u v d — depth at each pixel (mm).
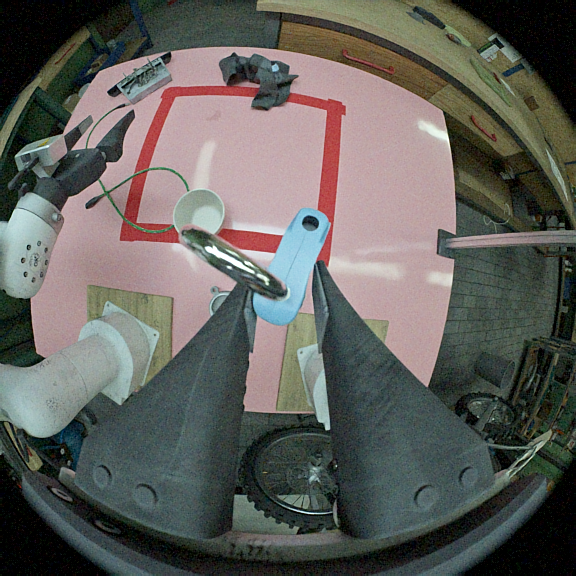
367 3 198
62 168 135
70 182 148
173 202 345
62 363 159
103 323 268
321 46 348
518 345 1596
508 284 1440
